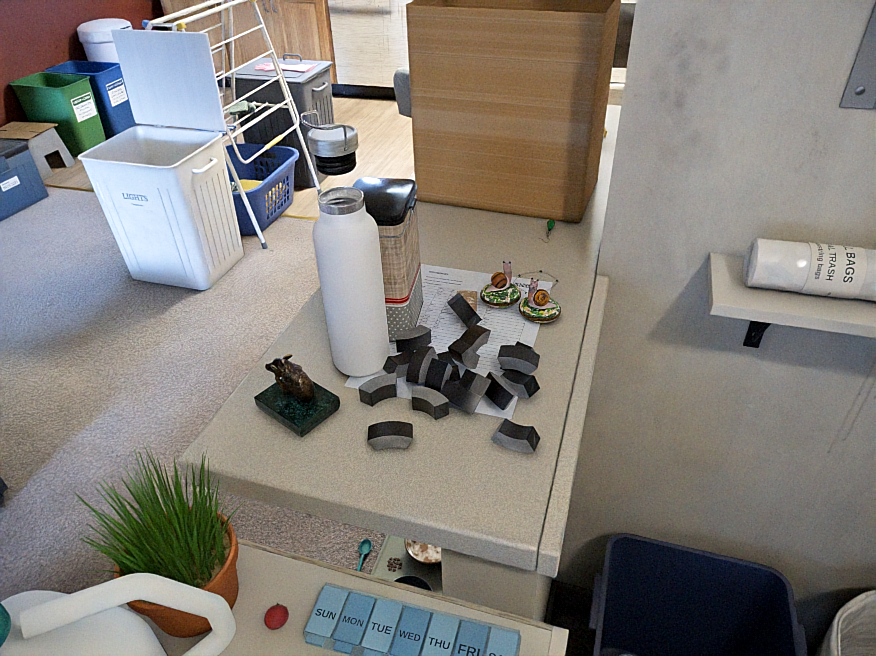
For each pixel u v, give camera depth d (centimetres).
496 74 99.9
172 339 239.0
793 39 71.9
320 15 428.6
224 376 221.3
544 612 128.3
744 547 122.5
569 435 70.9
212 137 258.0
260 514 174.8
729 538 122.3
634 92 80.2
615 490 123.9
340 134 63.4
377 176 351.7
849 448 102.0
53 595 48.3
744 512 117.1
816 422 100.9
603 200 116.6
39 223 318.4
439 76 103.3
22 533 172.1
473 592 74.7
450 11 96.8
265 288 265.0
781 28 71.6
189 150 265.0
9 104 376.0
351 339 75.1
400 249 76.5
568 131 101.2
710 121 79.5
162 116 260.8
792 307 78.6
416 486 65.9
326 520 172.6
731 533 121.3
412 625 61.6
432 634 60.9
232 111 296.2
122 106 404.0
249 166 331.2
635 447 115.7
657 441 113.3
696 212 86.8
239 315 250.1
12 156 319.8
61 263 286.3
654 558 123.1
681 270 92.5
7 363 230.5
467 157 109.9
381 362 78.9
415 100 107.1
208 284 264.7
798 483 109.3
